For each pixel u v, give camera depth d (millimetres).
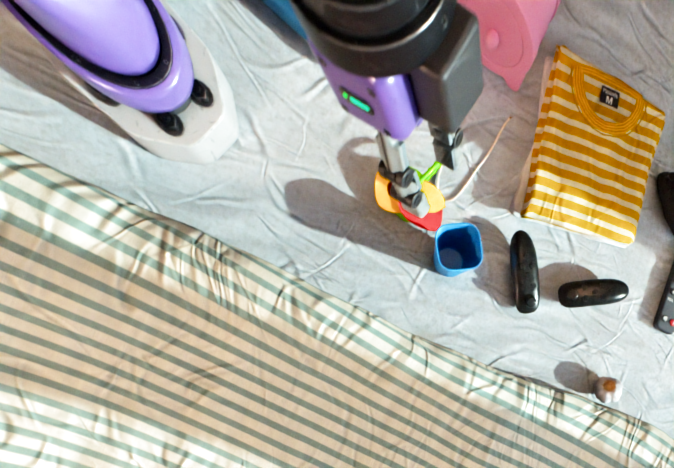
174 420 510
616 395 722
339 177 562
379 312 621
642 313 756
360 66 153
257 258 487
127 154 490
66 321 452
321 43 151
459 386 578
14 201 421
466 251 610
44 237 429
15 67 459
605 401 729
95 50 382
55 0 354
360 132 557
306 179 550
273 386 536
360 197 577
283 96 522
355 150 561
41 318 447
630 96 620
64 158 477
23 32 457
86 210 441
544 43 601
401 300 626
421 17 147
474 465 639
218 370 512
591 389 756
